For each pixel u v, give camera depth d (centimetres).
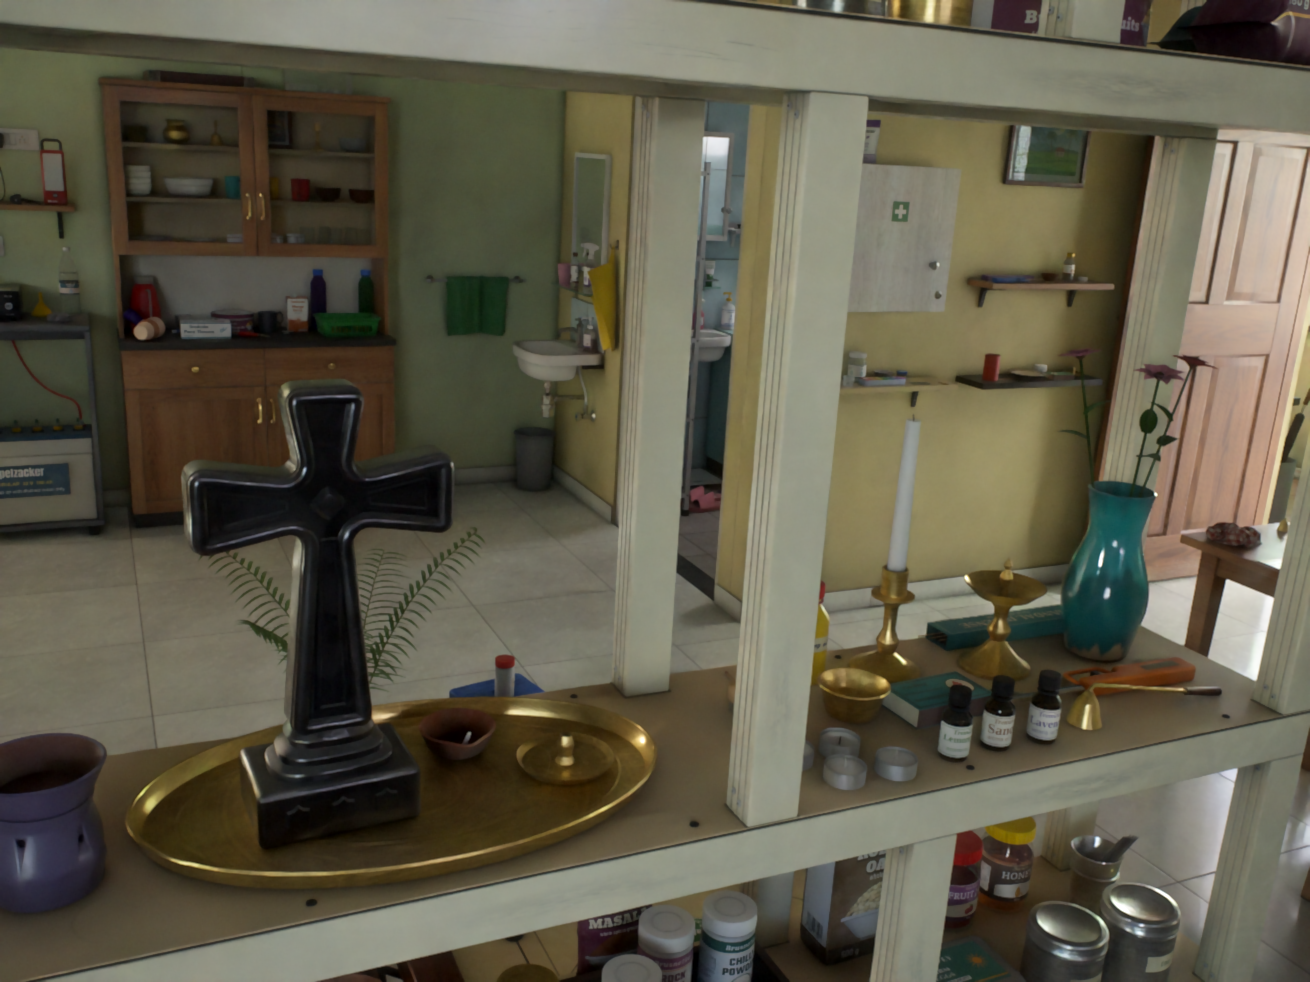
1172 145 135.8
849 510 477.1
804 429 92.1
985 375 472.3
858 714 119.7
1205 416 528.7
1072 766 116.0
